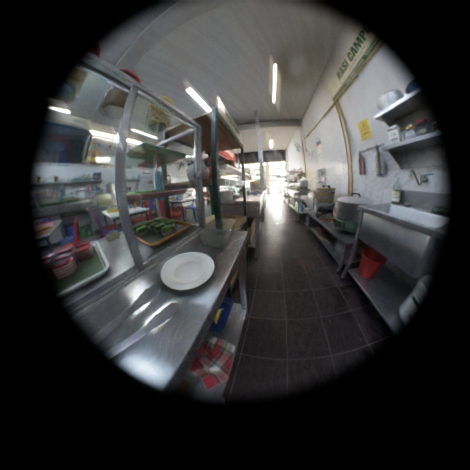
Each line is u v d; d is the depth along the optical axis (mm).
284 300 647
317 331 292
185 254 261
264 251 1512
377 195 667
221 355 183
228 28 433
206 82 1459
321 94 1319
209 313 111
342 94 815
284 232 2089
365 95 469
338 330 229
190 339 61
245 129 3457
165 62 750
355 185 1064
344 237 793
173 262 220
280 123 3123
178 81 1252
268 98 2066
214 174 503
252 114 2848
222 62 1029
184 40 494
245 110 2632
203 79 1363
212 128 479
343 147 1223
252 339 345
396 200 386
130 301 84
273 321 468
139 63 549
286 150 6150
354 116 784
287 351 224
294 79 1328
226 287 190
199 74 1218
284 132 4044
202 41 581
